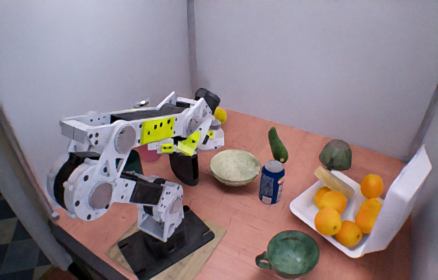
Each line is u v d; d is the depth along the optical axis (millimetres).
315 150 959
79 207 338
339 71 874
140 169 797
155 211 540
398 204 464
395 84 794
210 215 739
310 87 959
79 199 335
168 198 536
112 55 785
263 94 1073
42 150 661
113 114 432
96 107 790
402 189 461
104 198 365
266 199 748
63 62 648
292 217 725
